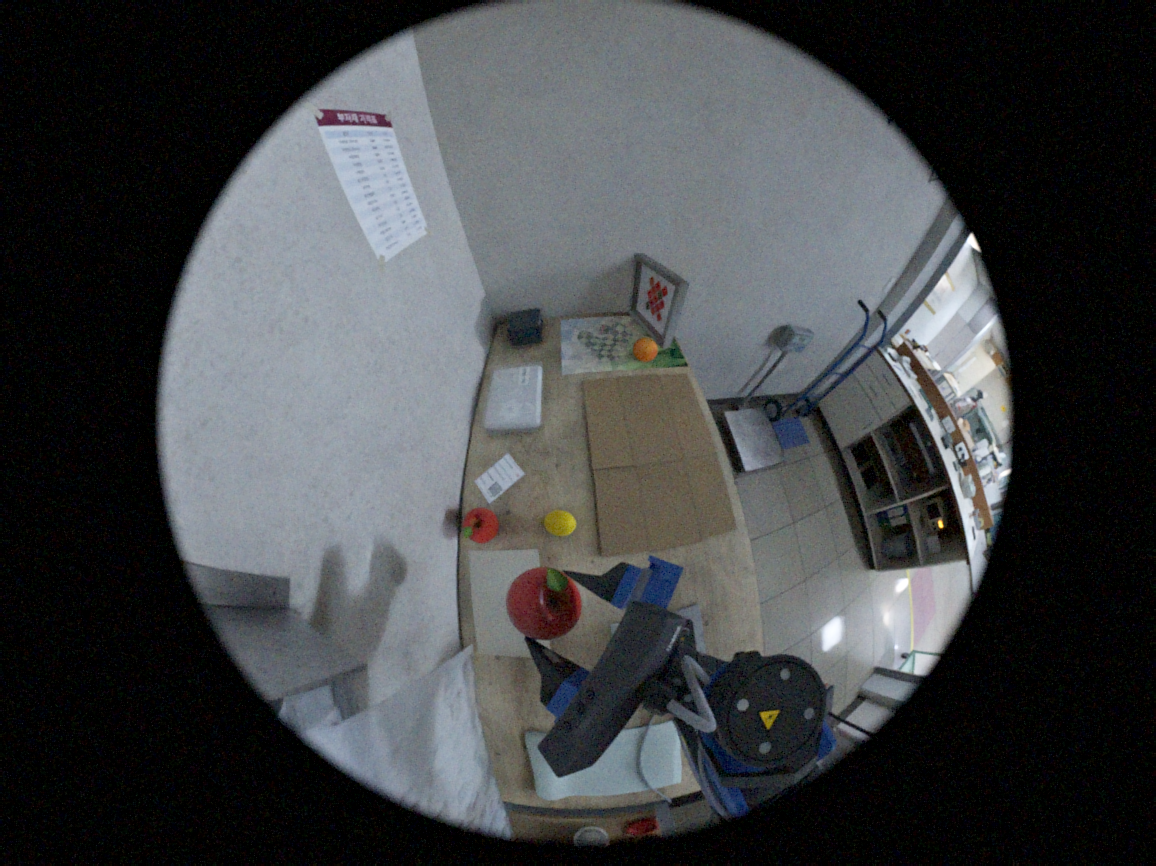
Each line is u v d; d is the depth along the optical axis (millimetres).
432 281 396
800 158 223
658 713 69
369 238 194
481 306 689
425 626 242
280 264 73
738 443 1328
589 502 476
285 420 112
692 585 365
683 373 649
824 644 538
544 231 552
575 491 490
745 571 363
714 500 451
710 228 532
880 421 803
